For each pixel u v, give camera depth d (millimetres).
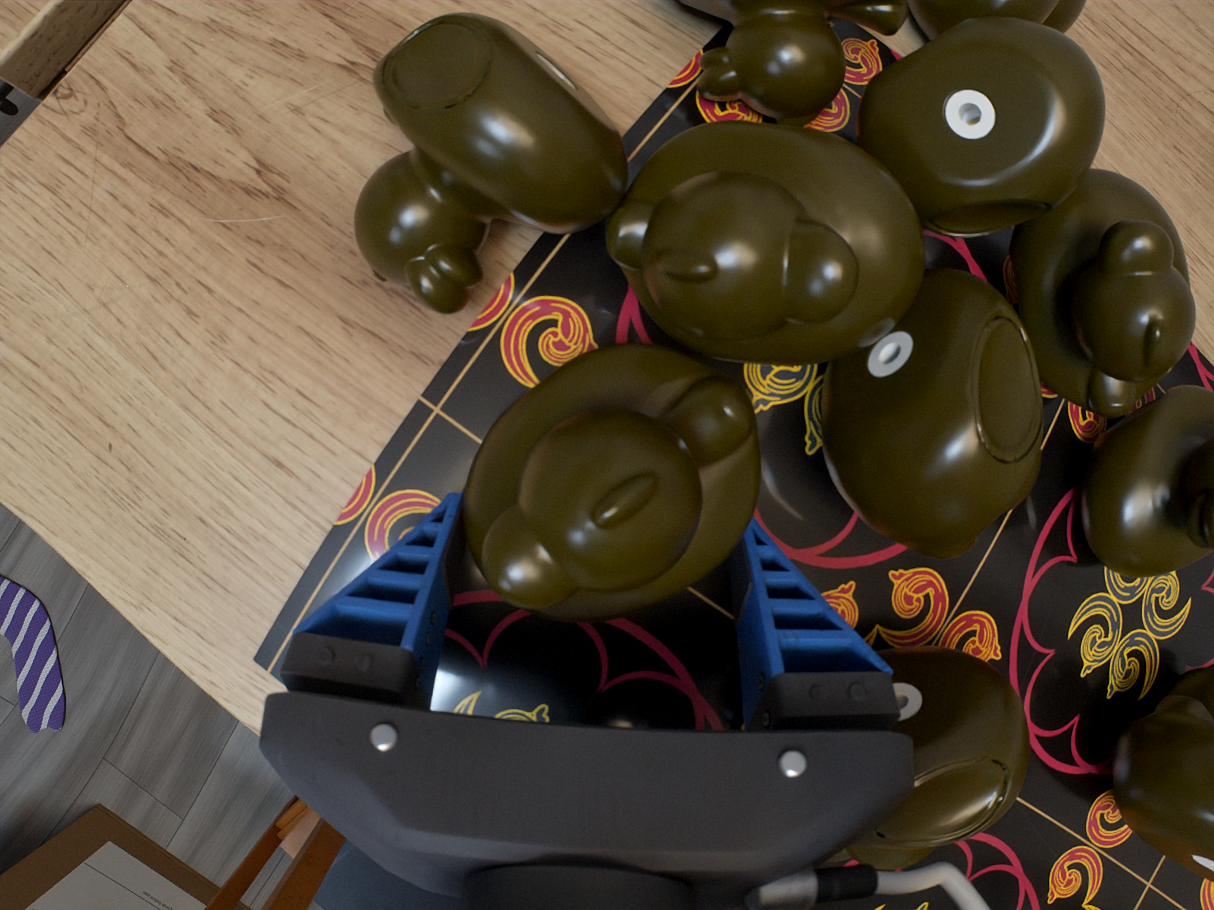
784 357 191
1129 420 234
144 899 826
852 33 238
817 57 193
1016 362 172
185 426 208
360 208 183
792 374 229
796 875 119
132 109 208
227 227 212
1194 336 253
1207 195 258
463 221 186
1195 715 199
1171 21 260
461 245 189
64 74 222
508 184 158
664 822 113
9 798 895
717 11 206
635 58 229
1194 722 197
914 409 169
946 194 186
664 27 231
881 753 128
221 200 212
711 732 130
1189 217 256
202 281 210
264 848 761
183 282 209
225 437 210
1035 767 236
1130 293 159
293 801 909
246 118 213
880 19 190
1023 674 236
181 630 205
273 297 213
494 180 158
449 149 155
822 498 229
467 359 219
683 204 145
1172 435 203
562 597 148
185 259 210
